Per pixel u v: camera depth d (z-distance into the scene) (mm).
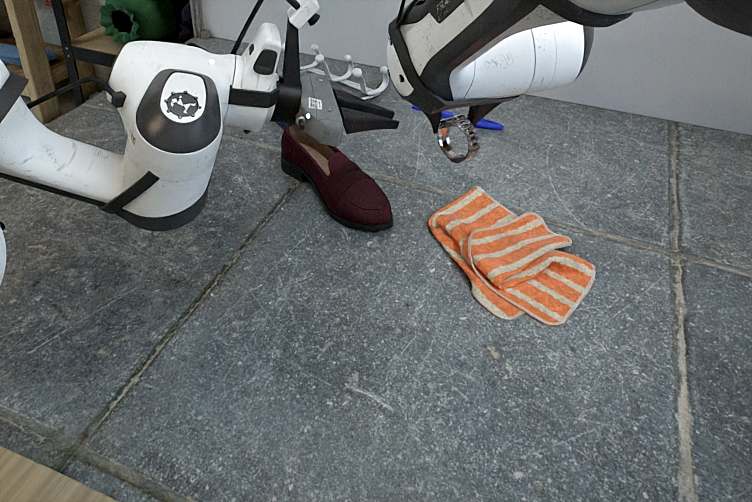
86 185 730
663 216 1020
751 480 682
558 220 1007
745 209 1039
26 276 918
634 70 1257
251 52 764
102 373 778
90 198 740
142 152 670
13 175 715
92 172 737
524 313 847
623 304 864
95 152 757
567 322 836
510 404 738
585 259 934
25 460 683
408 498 653
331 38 1505
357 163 1142
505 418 724
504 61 557
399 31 558
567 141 1204
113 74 721
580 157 1158
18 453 704
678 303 869
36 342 821
